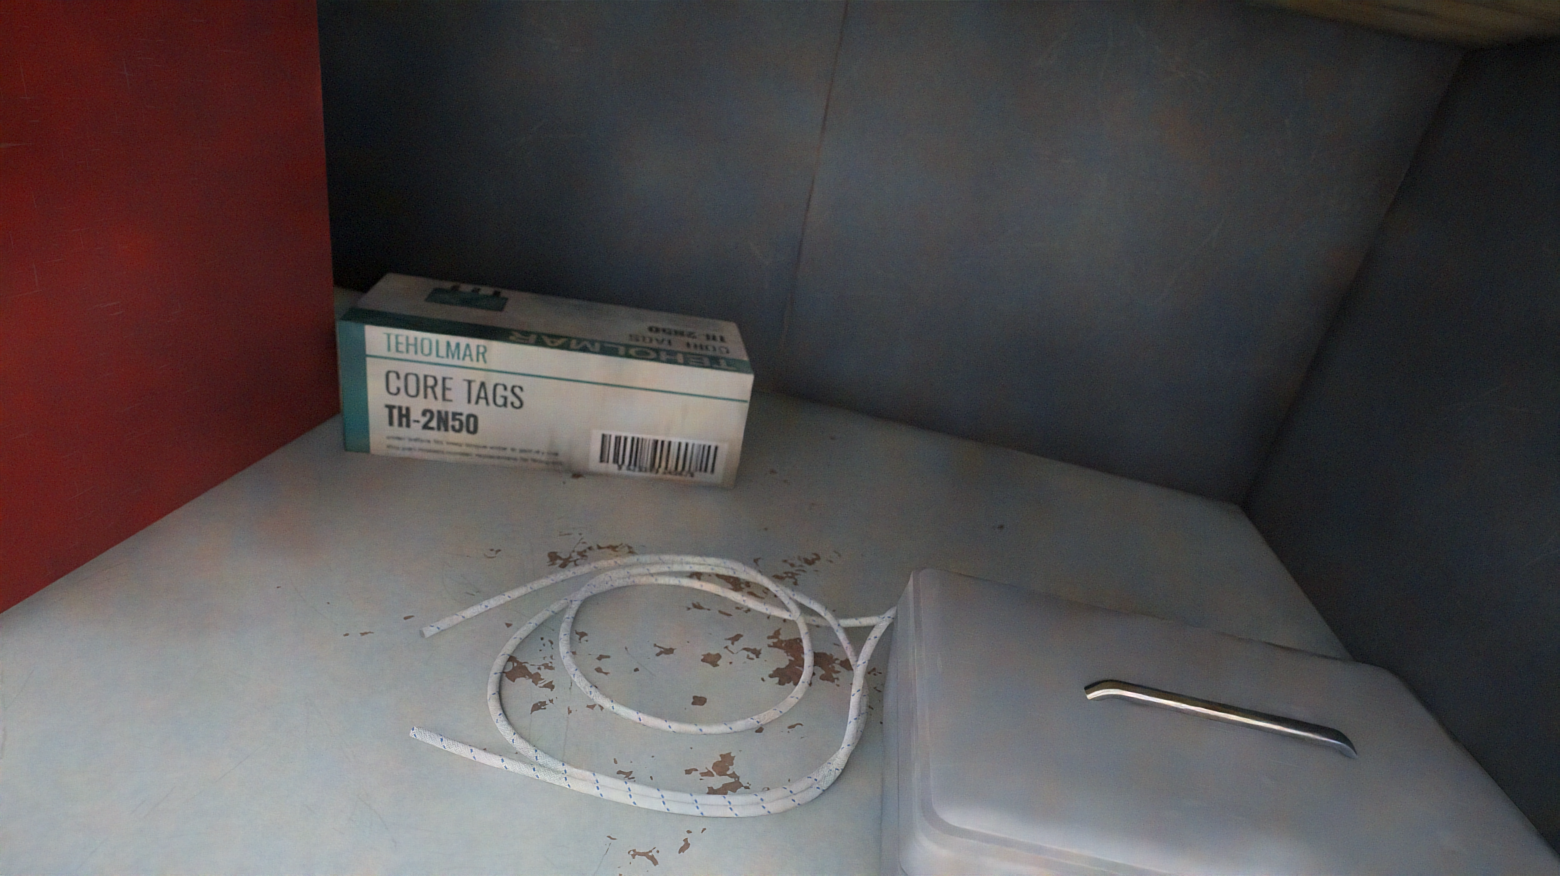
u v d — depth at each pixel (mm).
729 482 602
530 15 694
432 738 342
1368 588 569
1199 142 662
